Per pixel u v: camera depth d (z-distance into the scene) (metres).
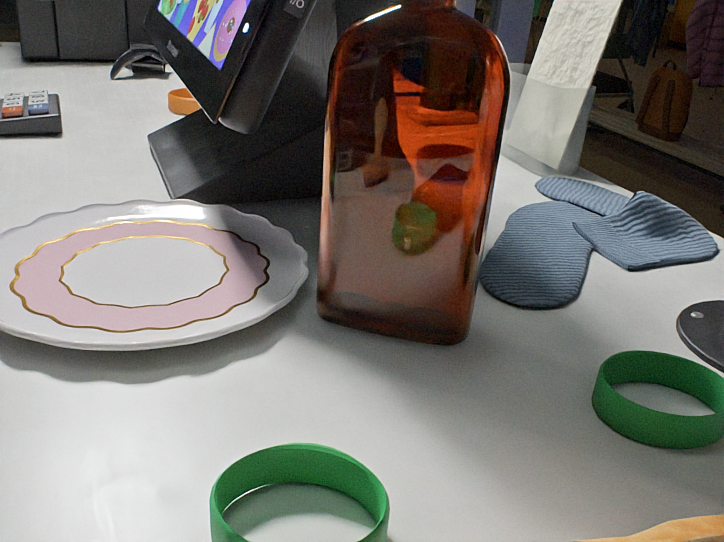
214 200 0.564
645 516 0.299
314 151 0.578
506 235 0.553
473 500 0.300
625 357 0.379
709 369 0.370
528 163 0.750
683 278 0.518
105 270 0.447
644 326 0.448
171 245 0.487
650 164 4.037
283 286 0.438
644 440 0.340
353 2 0.536
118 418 0.330
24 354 0.371
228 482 0.280
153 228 0.510
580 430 0.348
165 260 0.466
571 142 4.346
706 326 0.439
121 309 0.405
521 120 0.779
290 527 0.279
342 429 0.335
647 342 0.430
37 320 0.387
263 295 0.431
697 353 0.420
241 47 0.430
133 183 0.609
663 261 0.534
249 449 0.318
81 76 0.963
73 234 0.491
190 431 0.326
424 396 0.364
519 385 0.379
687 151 3.643
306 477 0.299
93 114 0.796
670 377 0.385
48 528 0.270
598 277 0.508
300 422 0.338
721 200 3.548
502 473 0.316
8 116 0.697
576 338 0.428
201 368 0.371
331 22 0.549
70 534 0.268
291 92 0.646
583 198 0.636
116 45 1.048
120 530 0.272
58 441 0.314
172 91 0.843
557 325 0.441
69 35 1.019
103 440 0.316
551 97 0.738
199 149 0.619
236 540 0.248
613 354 0.380
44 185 0.590
